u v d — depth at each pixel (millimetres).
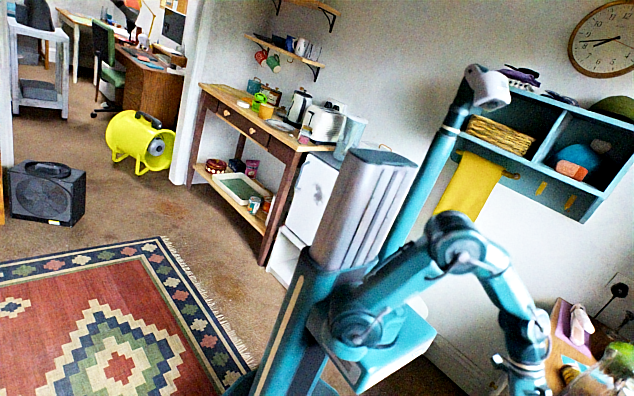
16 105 2827
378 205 759
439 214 580
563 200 1434
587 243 1402
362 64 2067
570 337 1149
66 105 3055
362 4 2031
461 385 1797
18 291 1448
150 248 1957
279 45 2328
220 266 2029
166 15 3366
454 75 1705
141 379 1295
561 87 1416
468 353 1779
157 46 3378
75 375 1231
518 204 1561
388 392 1625
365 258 854
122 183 2481
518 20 1499
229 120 2231
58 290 1516
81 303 1497
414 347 786
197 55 2332
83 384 1214
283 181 1915
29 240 1722
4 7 1587
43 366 1223
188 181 2698
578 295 1438
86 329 1399
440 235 534
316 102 2347
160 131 2550
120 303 1564
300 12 2375
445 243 525
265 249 2094
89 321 1434
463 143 1664
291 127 2050
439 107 1770
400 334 798
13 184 1745
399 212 878
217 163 2636
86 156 2654
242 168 2778
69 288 1544
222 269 2011
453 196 1659
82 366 1266
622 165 1175
